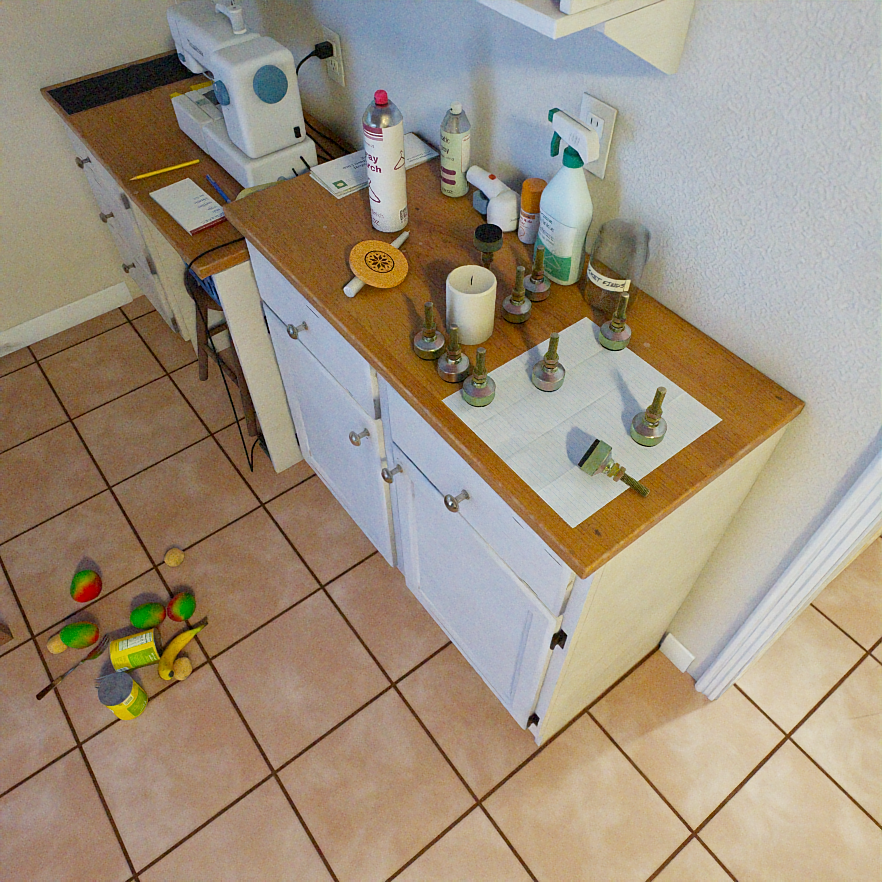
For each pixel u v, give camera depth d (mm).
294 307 1341
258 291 1599
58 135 2063
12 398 2254
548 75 1129
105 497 2018
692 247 1065
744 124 902
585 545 888
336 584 1846
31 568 1879
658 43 884
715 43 881
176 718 1638
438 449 1101
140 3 1980
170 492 2028
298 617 1790
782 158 884
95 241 2330
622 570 1007
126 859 1464
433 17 1284
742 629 1407
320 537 1933
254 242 1294
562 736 1609
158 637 1726
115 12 1957
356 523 1803
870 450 987
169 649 1699
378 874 1444
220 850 1472
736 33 854
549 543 909
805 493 1122
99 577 1806
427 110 1438
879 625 1769
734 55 869
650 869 1447
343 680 1690
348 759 1580
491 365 1083
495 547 1109
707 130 949
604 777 1555
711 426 1006
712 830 1490
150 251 1996
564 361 1087
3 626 1745
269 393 1830
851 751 1585
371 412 1282
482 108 1298
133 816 1512
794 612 1282
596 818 1505
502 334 1125
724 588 1417
